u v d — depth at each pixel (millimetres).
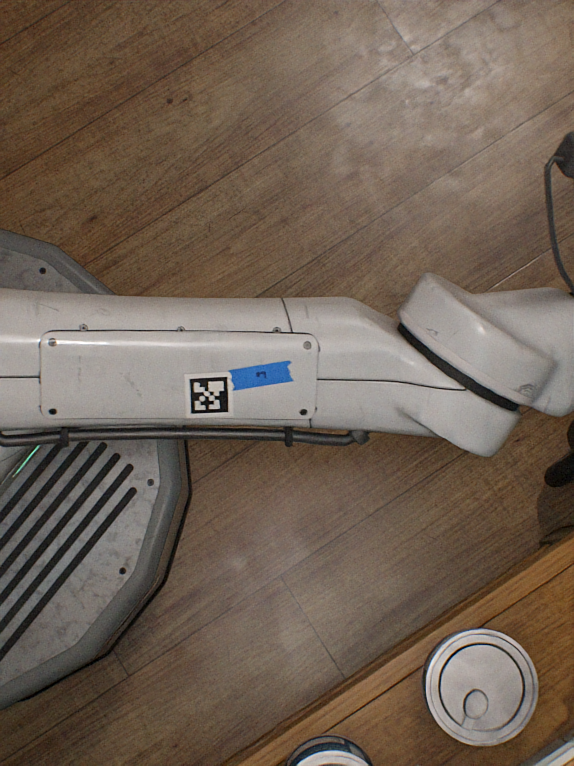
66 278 1788
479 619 1098
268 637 1982
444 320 703
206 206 2070
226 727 1964
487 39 2107
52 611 1728
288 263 2058
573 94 2095
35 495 1748
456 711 1055
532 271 2057
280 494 2010
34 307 691
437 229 2066
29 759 1958
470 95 2095
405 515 2006
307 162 2080
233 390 704
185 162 2080
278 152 2082
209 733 1963
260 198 2072
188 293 2052
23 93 2095
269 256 2060
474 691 1055
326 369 706
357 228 2066
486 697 1054
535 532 2003
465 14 2113
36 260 1791
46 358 686
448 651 1061
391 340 706
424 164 2080
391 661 1094
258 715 1967
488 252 2061
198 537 2002
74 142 2084
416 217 2068
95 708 1968
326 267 2058
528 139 2086
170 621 1985
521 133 2087
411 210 2070
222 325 700
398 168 2079
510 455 2019
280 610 1987
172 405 704
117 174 2077
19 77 2098
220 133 2086
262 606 1988
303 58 2103
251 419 717
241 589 1991
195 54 2104
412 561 1997
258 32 2109
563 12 2114
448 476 2014
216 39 2107
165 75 2099
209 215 2068
